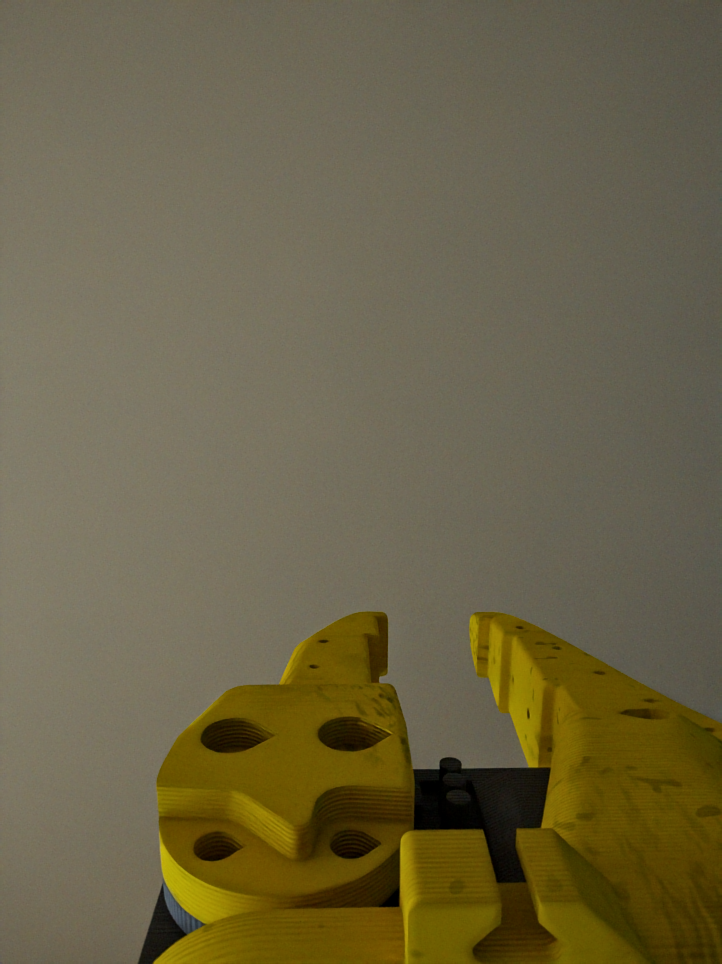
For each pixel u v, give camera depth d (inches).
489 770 2.91
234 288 10.10
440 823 2.70
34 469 11.26
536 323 10.47
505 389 10.92
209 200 9.57
